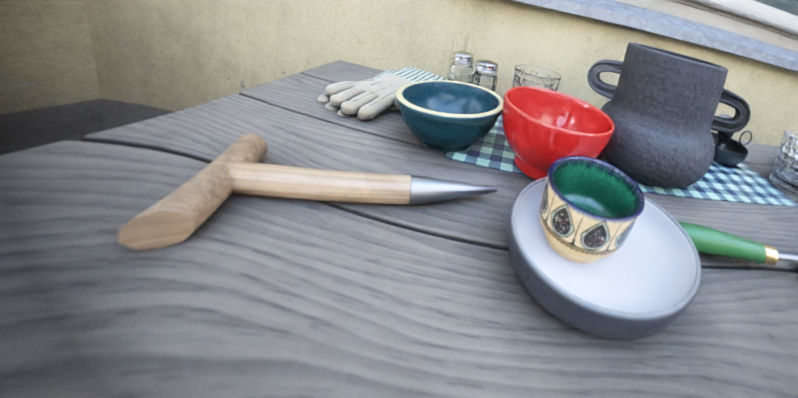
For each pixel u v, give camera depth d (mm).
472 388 128
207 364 119
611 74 688
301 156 287
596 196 284
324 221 215
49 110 669
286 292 150
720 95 375
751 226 318
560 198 217
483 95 453
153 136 244
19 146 657
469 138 356
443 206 276
